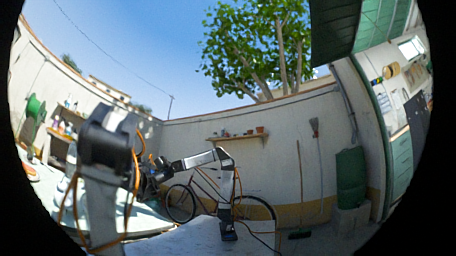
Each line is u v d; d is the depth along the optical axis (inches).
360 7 20.37
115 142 5.16
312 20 30.01
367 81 31.32
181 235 11.09
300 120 60.62
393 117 23.34
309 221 28.57
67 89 44.65
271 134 65.88
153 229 10.19
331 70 58.49
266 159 60.08
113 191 3.65
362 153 25.12
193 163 21.01
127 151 5.35
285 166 52.86
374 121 24.20
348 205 17.06
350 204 16.58
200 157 21.72
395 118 21.95
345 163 28.57
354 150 27.73
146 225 10.60
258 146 66.23
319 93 60.70
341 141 41.99
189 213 59.69
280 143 60.67
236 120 81.95
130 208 4.32
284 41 172.38
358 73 35.96
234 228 14.07
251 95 149.69
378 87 36.49
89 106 59.28
